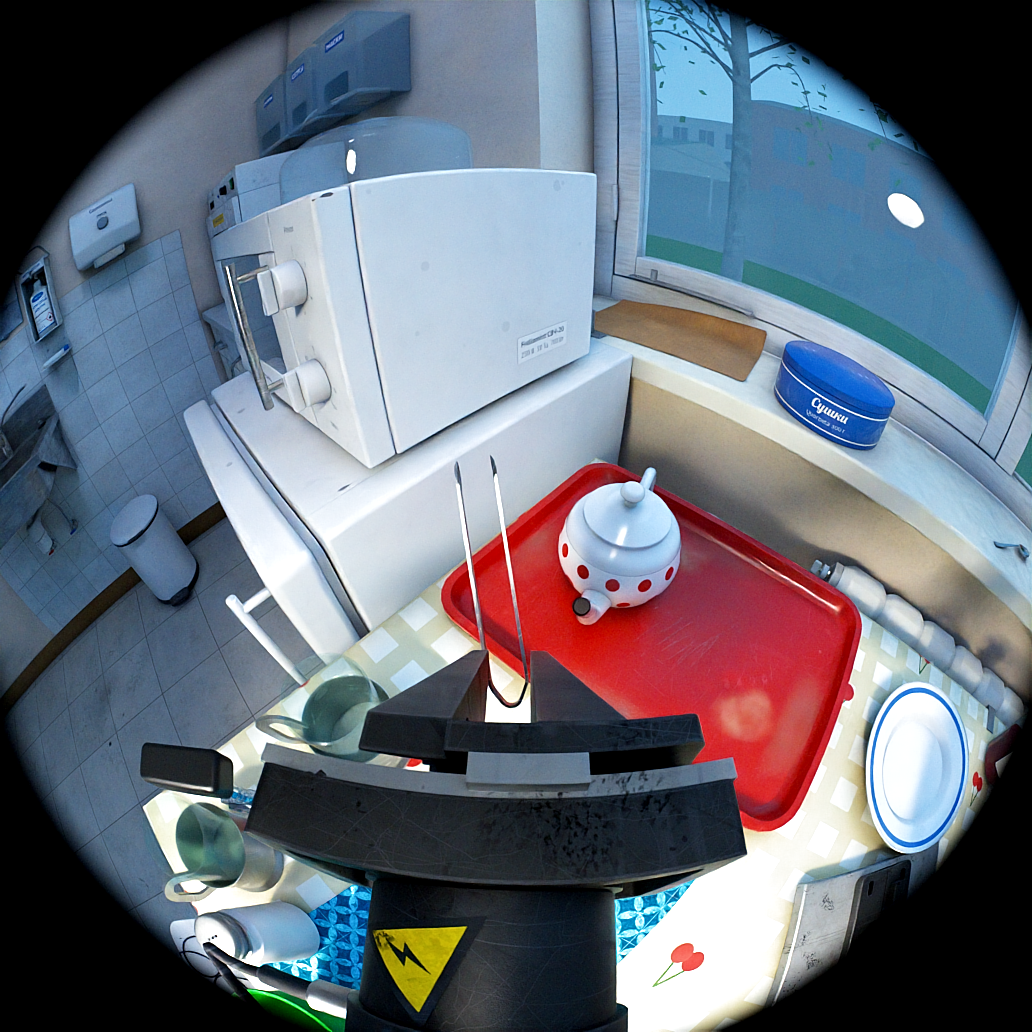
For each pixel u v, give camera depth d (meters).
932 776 0.201
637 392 0.727
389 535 0.391
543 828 0.062
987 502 0.356
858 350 0.503
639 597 0.352
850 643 0.330
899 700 0.267
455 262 0.317
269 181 0.693
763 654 0.352
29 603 0.821
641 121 0.503
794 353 0.464
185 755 0.126
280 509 0.384
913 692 0.267
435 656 0.374
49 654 0.935
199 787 0.117
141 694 0.969
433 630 0.394
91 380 0.855
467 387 0.408
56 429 0.782
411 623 0.399
